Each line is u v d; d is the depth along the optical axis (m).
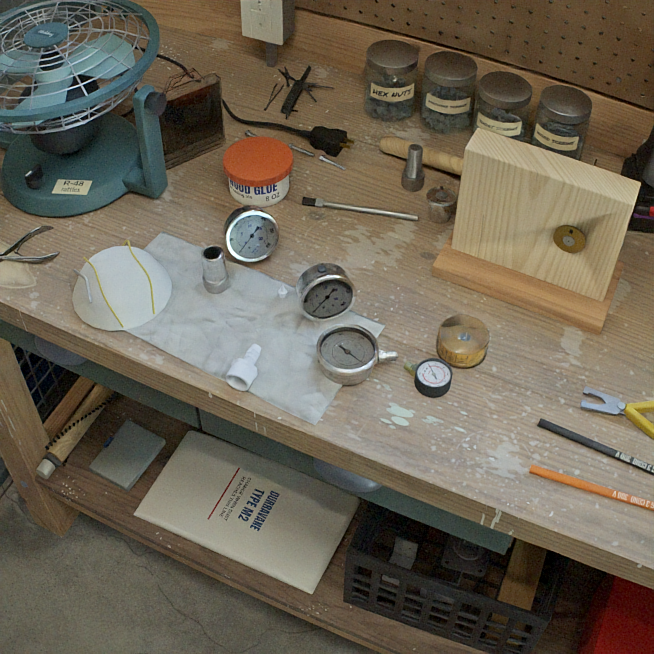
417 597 1.416
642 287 1.130
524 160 1.009
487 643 1.458
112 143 1.252
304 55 1.438
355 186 1.243
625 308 1.107
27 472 1.676
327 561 1.581
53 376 1.948
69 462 1.713
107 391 1.778
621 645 1.291
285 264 1.148
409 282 1.130
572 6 1.159
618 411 0.995
